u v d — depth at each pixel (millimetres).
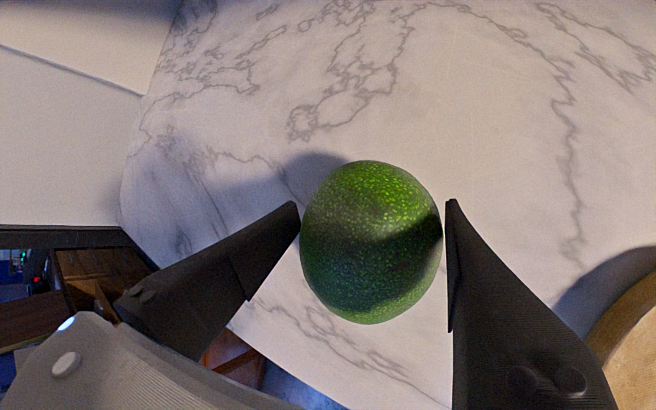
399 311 91
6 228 285
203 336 62
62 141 345
